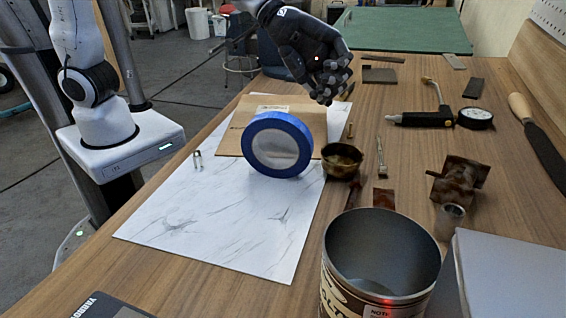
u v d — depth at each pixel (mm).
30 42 971
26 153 2381
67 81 871
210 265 431
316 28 644
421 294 260
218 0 5320
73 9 795
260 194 538
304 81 705
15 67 983
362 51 1129
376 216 344
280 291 397
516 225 472
